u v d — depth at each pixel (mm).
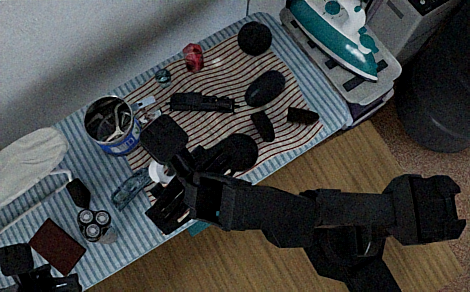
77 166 869
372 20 1688
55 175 862
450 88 1445
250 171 870
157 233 827
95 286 944
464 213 1727
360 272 912
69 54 961
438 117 1599
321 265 960
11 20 763
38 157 764
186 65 915
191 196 482
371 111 1750
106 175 864
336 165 1049
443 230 555
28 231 822
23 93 975
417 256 976
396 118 1869
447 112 1536
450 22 1431
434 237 550
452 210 567
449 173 1787
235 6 1215
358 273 911
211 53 959
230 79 939
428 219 558
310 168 1046
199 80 937
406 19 1500
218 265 966
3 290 628
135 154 878
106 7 901
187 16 1119
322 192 497
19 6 746
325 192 499
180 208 539
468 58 1294
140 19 1011
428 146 1808
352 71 966
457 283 1629
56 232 812
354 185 1033
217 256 973
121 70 1155
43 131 781
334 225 493
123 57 1107
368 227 811
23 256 593
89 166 869
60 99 1093
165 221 530
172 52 1235
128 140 821
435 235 552
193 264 966
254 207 445
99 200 846
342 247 903
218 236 988
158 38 1129
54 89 1040
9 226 818
